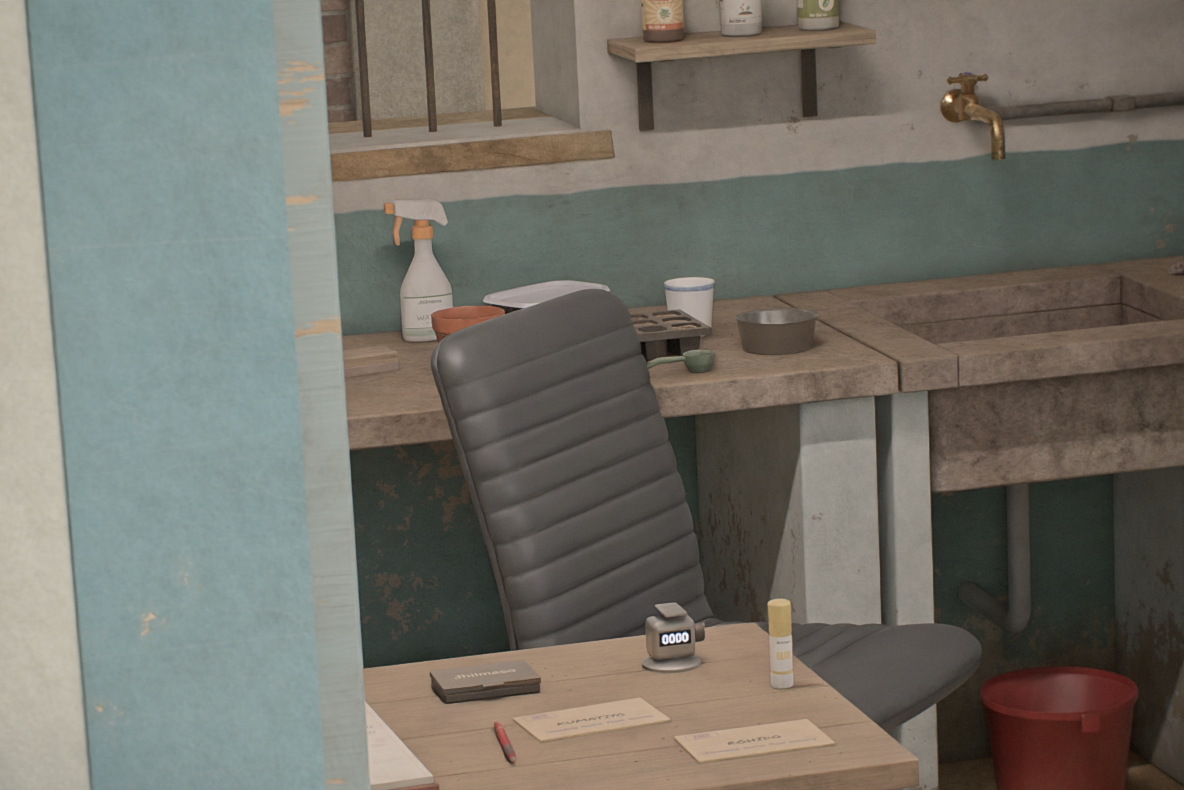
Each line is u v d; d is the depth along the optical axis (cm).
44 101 151.2
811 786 343.7
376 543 549.9
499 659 389.0
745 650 387.6
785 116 553.2
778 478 516.6
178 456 155.9
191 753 158.9
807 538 507.0
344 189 537.0
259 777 160.0
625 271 551.5
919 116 559.1
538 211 545.8
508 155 542.3
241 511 157.2
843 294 555.1
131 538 156.1
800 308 545.3
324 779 160.8
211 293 154.8
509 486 445.5
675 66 546.8
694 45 529.0
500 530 445.4
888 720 432.2
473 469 445.4
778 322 518.3
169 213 153.6
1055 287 558.1
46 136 151.5
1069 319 559.8
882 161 559.0
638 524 467.4
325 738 174.5
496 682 373.8
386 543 550.4
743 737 355.0
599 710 366.8
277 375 156.3
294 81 167.3
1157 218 573.6
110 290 153.6
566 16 546.3
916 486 509.8
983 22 558.7
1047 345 505.7
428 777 342.1
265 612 158.4
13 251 152.4
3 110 151.1
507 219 544.8
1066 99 565.1
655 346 506.3
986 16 558.6
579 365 463.5
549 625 447.3
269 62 153.4
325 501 172.0
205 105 153.0
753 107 551.6
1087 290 559.6
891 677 437.9
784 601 371.2
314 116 167.9
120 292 153.7
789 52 551.3
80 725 157.6
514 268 546.7
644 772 346.2
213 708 158.7
